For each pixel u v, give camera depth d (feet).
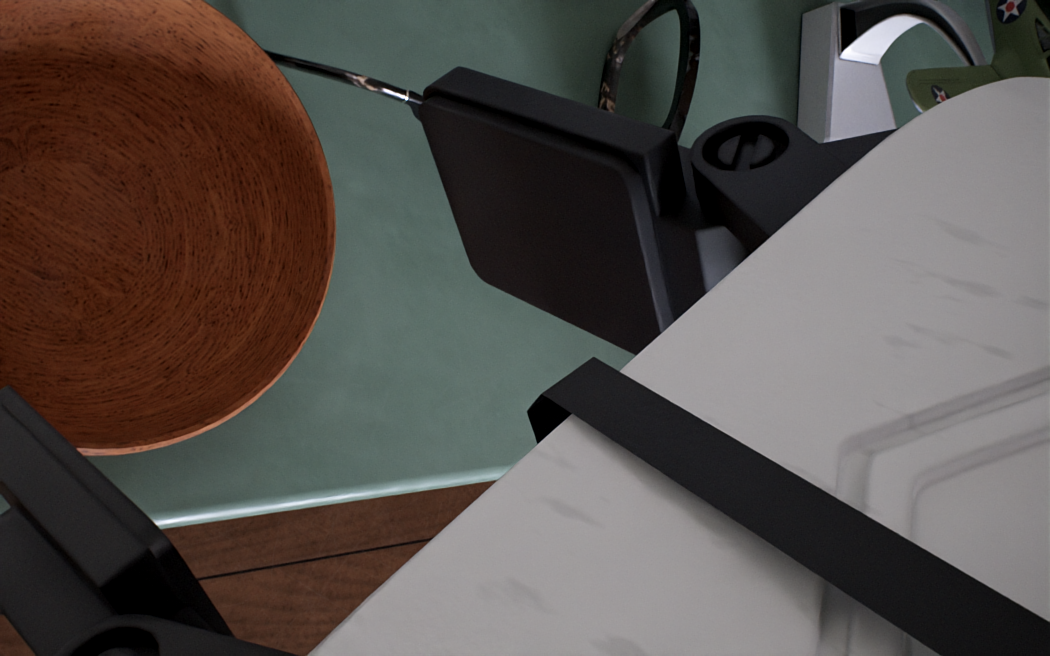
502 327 1.332
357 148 1.264
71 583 0.368
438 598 0.244
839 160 0.405
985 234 0.287
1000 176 0.303
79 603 0.361
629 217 0.439
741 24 1.613
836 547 0.218
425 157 1.309
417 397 1.261
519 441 1.323
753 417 0.259
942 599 0.202
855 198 0.310
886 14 1.604
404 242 1.279
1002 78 1.421
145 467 1.096
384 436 1.234
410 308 1.272
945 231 0.291
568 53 1.441
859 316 0.275
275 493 1.161
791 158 0.413
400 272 1.271
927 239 0.290
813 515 0.225
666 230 0.439
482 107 0.481
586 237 0.469
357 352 1.230
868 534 0.218
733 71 1.592
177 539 3.539
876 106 1.659
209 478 1.127
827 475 0.242
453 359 1.292
